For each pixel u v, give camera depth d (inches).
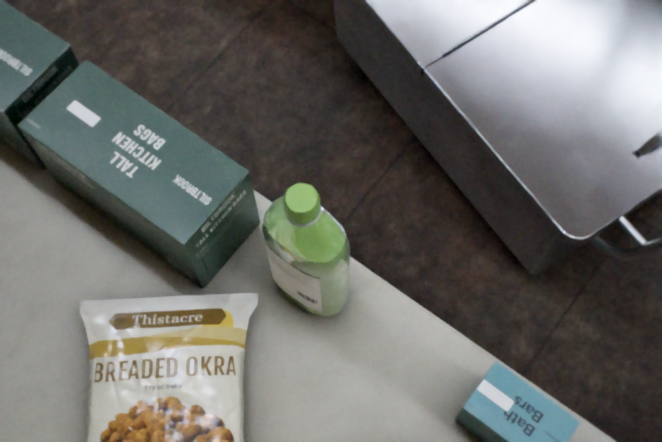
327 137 99.86
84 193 39.59
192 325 37.86
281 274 36.82
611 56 79.16
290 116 100.90
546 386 89.16
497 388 35.41
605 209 73.68
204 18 105.89
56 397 38.20
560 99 77.60
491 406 35.14
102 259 40.53
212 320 38.07
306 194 31.26
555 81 78.28
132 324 37.88
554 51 79.42
